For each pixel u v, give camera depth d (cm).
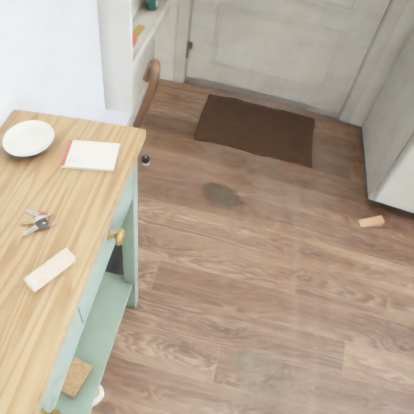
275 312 150.3
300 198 175.7
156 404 135.4
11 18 73.4
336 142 193.8
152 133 194.3
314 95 195.2
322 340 145.0
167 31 169.4
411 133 134.5
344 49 166.8
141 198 175.2
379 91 178.4
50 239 69.4
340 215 171.6
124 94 141.5
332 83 185.1
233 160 185.9
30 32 82.3
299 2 154.8
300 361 141.5
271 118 200.1
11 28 74.8
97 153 77.8
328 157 188.4
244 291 154.4
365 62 167.4
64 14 94.4
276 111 202.5
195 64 201.9
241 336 146.2
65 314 63.0
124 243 114.0
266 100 208.2
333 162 186.8
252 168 183.7
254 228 167.9
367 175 176.6
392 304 151.4
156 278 157.2
